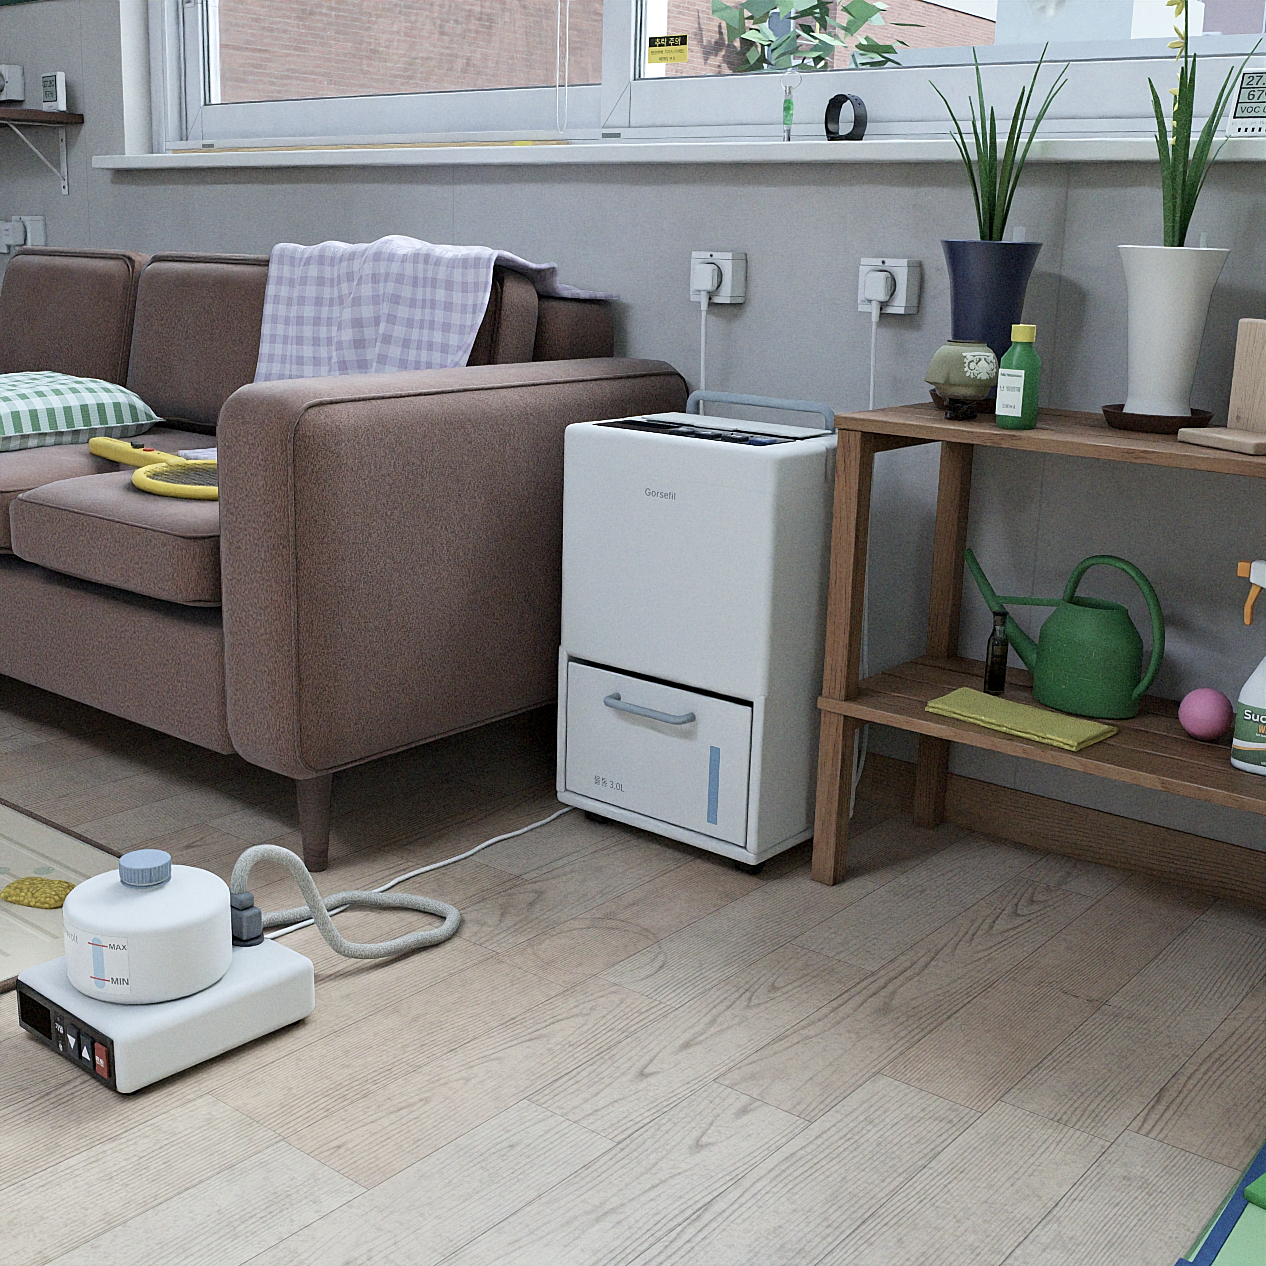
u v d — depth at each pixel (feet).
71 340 9.144
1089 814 6.675
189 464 7.039
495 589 6.641
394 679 6.248
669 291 7.597
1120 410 5.951
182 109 10.223
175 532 6.164
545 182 7.966
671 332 7.633
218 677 6.262
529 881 6.320
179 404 8.538
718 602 6.151
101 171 10.337
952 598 6.743
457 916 5.869
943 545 6.714
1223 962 5.750
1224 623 6.178
